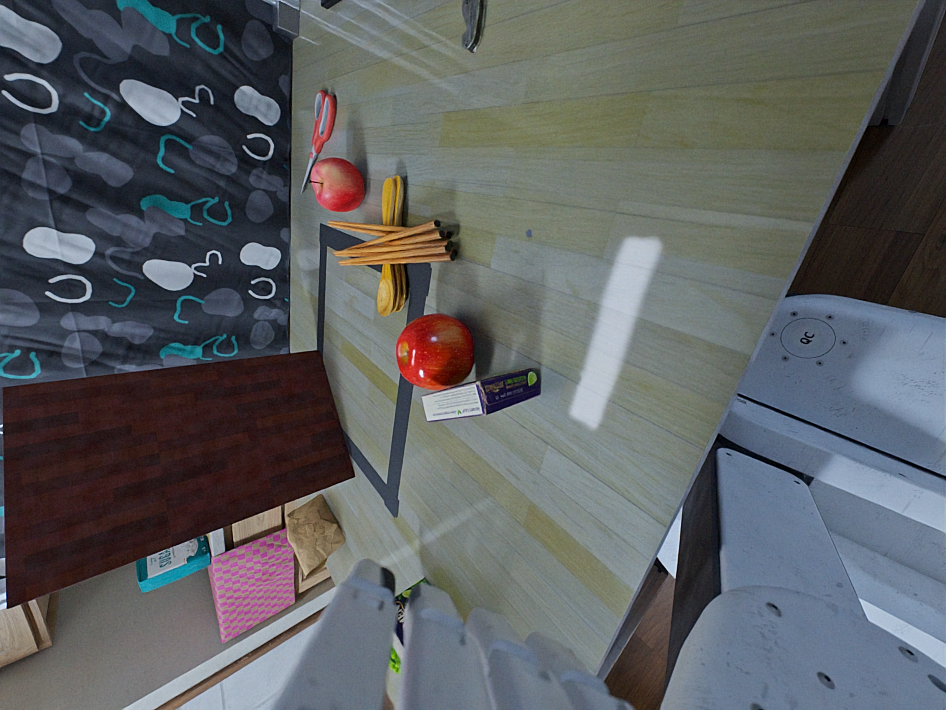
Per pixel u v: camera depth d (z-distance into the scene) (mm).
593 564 296
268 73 675
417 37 396
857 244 650
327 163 475
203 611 1410
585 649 311
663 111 223
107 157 578
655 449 249
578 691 79
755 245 197
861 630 174
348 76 523
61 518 430
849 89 164
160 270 677
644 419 252
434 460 457
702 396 224
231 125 661
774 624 169
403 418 504
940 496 345
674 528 581
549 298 301
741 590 187
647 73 228
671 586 966
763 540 296
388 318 507
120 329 670
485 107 332
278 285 824
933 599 409
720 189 206
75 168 561
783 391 462
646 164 234
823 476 396
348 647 58
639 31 228
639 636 1050
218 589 1212
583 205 270
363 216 532
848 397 417
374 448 585
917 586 424
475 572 417
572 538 309
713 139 206
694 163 214
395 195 434
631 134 239
